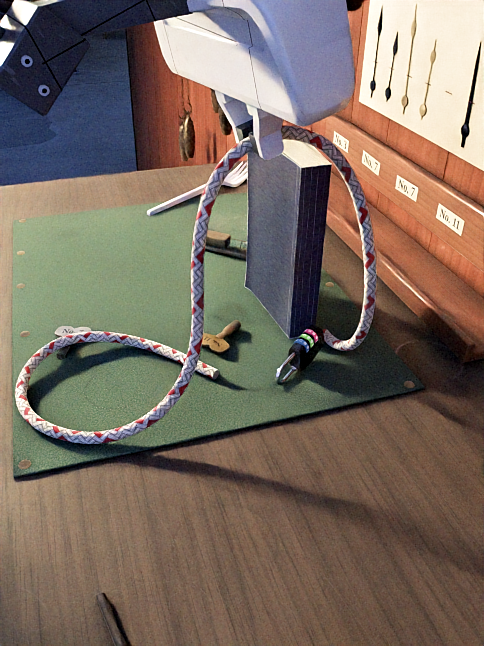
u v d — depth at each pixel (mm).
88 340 572
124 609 364
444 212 671
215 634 352
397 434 492
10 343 589
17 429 487
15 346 580
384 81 763
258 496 438
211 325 614
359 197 455
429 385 544
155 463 463
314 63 298
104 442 471
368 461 468
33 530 410
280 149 408
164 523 418
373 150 799
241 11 301
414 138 727
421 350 588
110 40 6976
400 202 757
